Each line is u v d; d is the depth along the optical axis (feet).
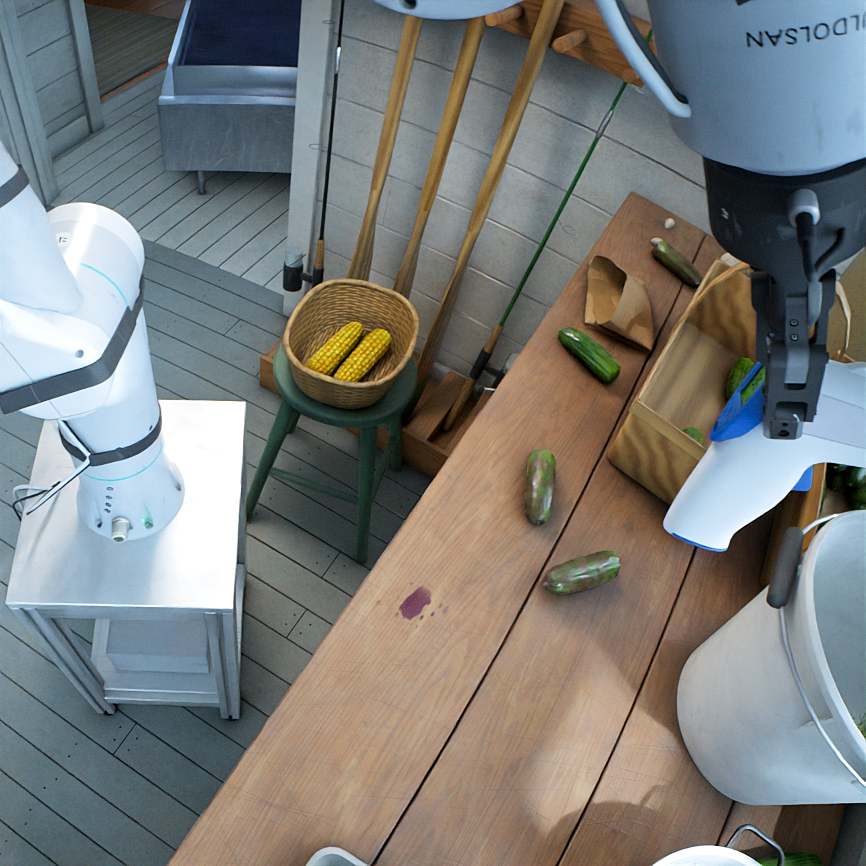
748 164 0.529
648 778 2.012
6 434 5.434
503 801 1.985
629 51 0.460
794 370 0.711
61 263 1.471
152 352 5.719
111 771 4.623
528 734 2.047
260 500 5.263
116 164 6.688
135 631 4.043
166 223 6.313
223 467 3.011
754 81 0.437
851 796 1.457
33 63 5.560
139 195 6.480
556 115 3.009
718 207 0.659
